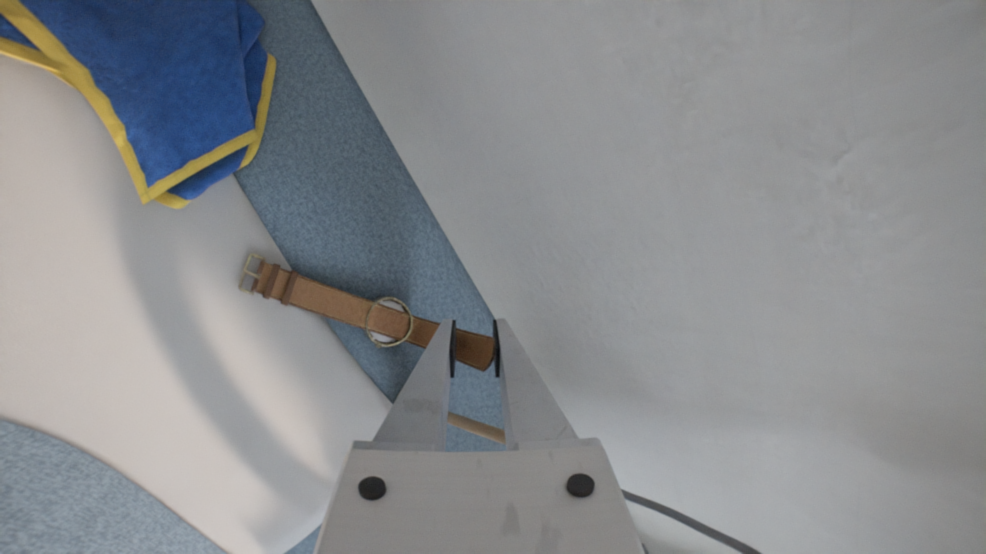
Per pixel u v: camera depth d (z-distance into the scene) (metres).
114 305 0.144
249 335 0.192
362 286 0.232
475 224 0.285
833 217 0.101
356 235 0.229
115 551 0.144
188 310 0.172
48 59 0.122
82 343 0.135
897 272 0.090
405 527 0.066
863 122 0.078
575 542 0.062
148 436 0.152
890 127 0.075
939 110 0.070
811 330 0.132
